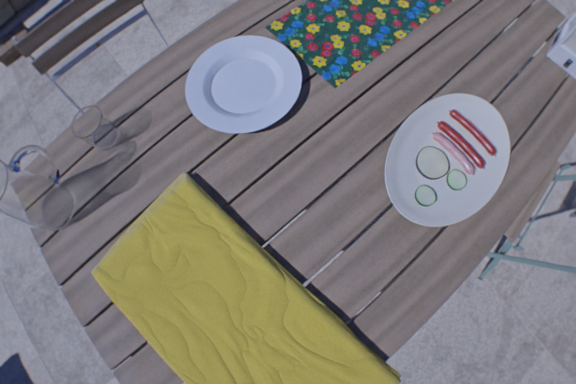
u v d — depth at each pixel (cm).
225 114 72.2
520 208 65.8
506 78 75.6
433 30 80.1
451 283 61.9
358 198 67.6
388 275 63.0
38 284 134.4
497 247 134.7
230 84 75.6
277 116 70.7
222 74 76.5
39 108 163.3
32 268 136.7
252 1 84.2
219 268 62.4
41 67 83.0
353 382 55.4
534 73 76.1
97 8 184.3
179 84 76.9
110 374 122.7
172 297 61.1
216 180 69.5
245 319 59.6
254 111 73.3
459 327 125.6
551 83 75.2
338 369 56.3
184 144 72.2
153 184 69.7
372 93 74.6
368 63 77.0
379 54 77.7
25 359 123.4
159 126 73.7
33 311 130.5
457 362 121.3
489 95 74.1
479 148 69.5
